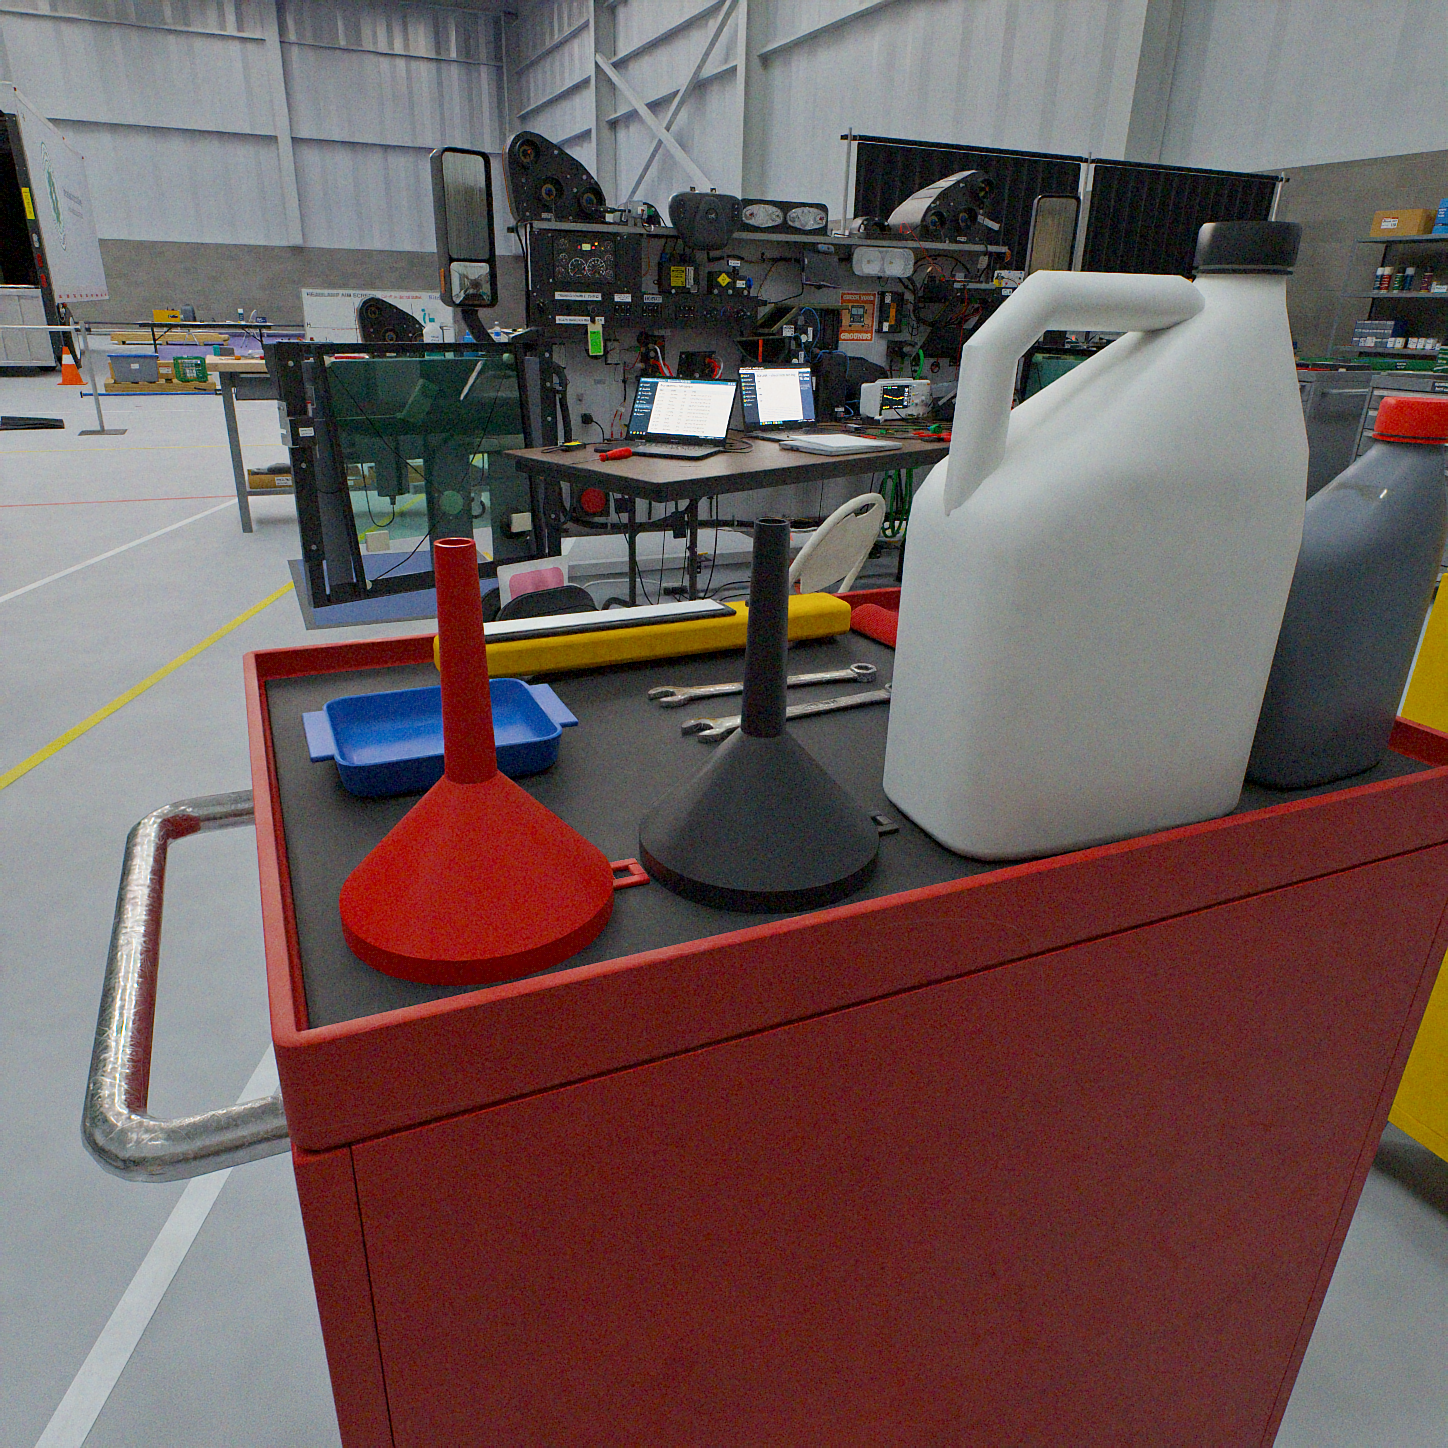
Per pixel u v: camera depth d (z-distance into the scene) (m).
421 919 0.416
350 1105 0.368
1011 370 0.455
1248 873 0.541
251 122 30.083
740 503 4.833
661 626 0.768
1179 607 0.487
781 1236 0.492
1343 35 9.322
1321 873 0.570
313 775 0.592
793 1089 0.459
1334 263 9.527
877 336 4.811
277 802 0.564
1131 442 0.453
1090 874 0.489
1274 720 0.588
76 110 28.427
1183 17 10.774
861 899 0.481
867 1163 0.499
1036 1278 0.600
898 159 8.074
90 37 27.969
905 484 4.996
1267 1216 0.691
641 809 0.562
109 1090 0.438
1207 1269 0.684
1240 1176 0.656
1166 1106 0.590
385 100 31.249
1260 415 0.474
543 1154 0.413
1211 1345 0.728
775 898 0.465
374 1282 0.402
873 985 0.456
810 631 0.825
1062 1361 0.648
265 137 30.372
